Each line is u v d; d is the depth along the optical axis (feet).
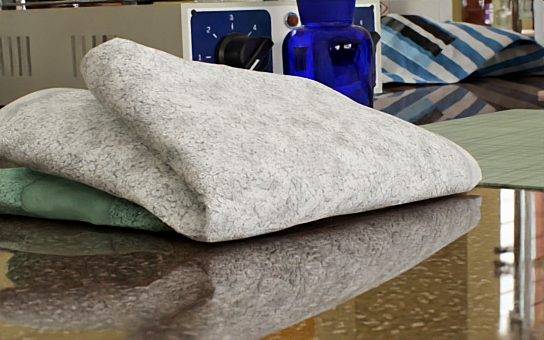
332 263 1.196
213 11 2.544
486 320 0.965
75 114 1.433
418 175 1.491
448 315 0.984
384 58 3.905
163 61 1.372
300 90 1.549
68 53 2.742
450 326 0.951
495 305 1.012
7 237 1.380
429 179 1.508
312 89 1.578
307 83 1.590
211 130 1.300
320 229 1.379
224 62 2.556
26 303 1.063
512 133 2.278
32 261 1.243
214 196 1.256
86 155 1.364
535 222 1.384
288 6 2.713
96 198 1.430
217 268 1.188
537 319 0.963
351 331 0.945
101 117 1.417
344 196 1.378
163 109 1.312
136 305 1.047
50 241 1.349
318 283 1.112
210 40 2.547
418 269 1.158
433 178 1.514
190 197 1.303
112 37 2.633
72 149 1.377
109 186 1.338
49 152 1.389
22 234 1.396
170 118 1.303
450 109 2.861
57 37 2.759
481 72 3.996
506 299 1.031
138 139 1.367
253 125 1.346
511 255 1.209
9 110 1.467
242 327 0.966
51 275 1.174
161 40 2.532
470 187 1.590
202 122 1.306
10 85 2.909
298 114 1.427
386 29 3.934
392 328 0.950
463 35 3.821
